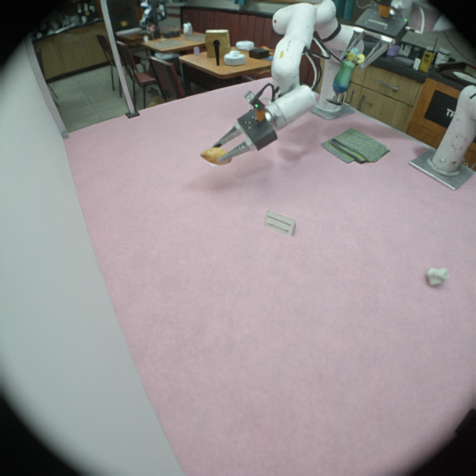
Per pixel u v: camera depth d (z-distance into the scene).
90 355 0.297
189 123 1.169
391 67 1.483
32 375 0.164
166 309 0.563
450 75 1.234
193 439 0.400
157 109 1.292
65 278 0.349
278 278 0.613
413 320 0.533
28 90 0.656
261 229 0.720
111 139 1.091
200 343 0.513
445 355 0.477
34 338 0.195
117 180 0.885
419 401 0.424
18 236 0.256
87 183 0.879
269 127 0.682
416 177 0.880
